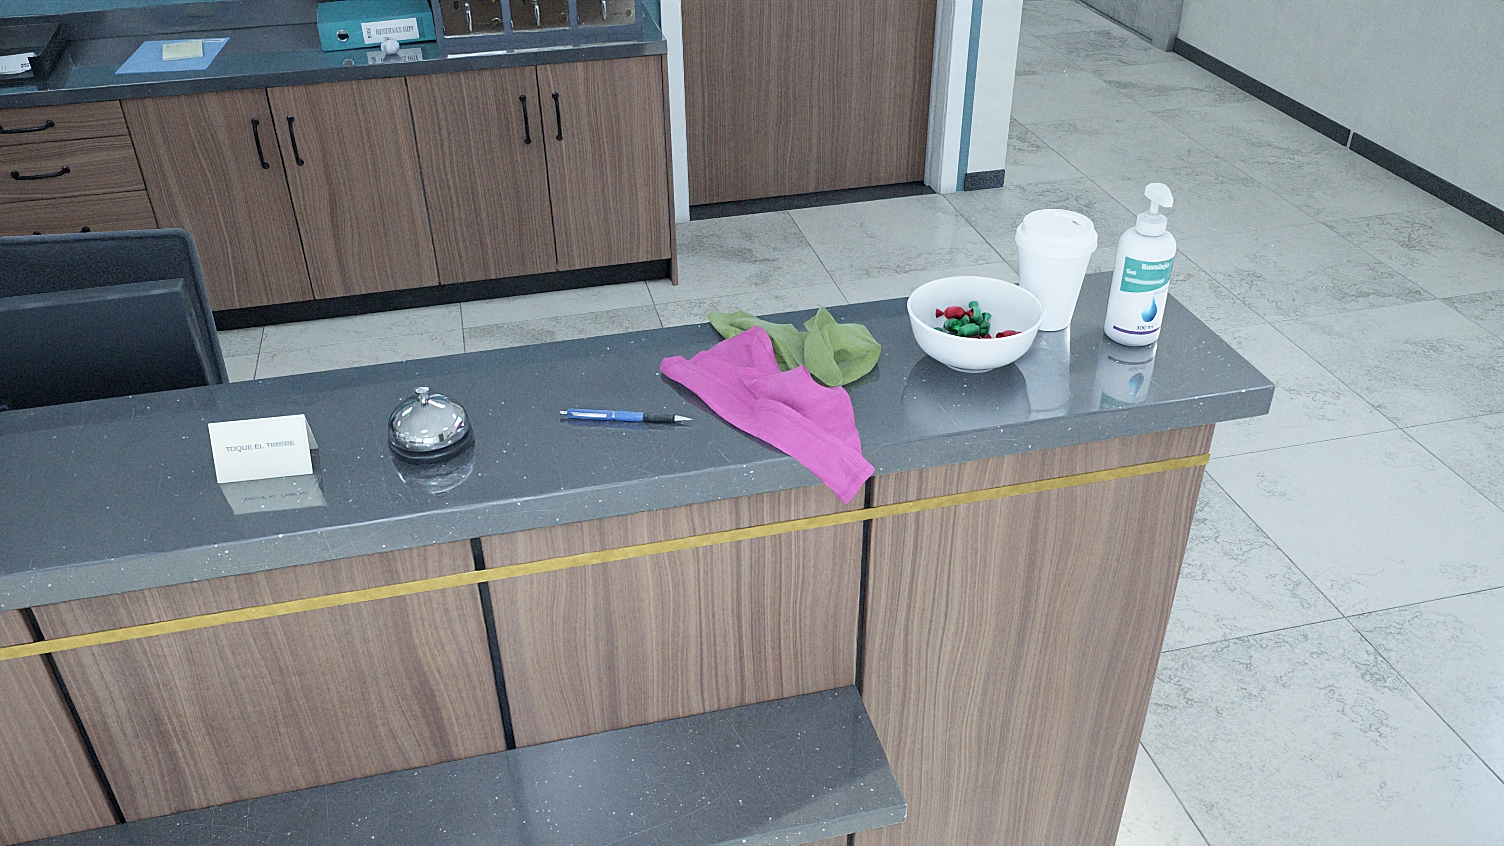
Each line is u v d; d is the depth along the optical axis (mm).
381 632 1283
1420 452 3148
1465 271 3998
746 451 1235
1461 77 4324
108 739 1274
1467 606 2662
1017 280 3985
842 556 1381
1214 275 3997
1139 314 1374
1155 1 6092
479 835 1317
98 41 3597
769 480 1233
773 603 1394
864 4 4251
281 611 1237
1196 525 2908
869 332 1398
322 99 3410
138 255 2241
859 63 4362
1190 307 3816
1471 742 2344
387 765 1387
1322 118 5036
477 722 1384
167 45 3519
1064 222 1400
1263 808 2221
